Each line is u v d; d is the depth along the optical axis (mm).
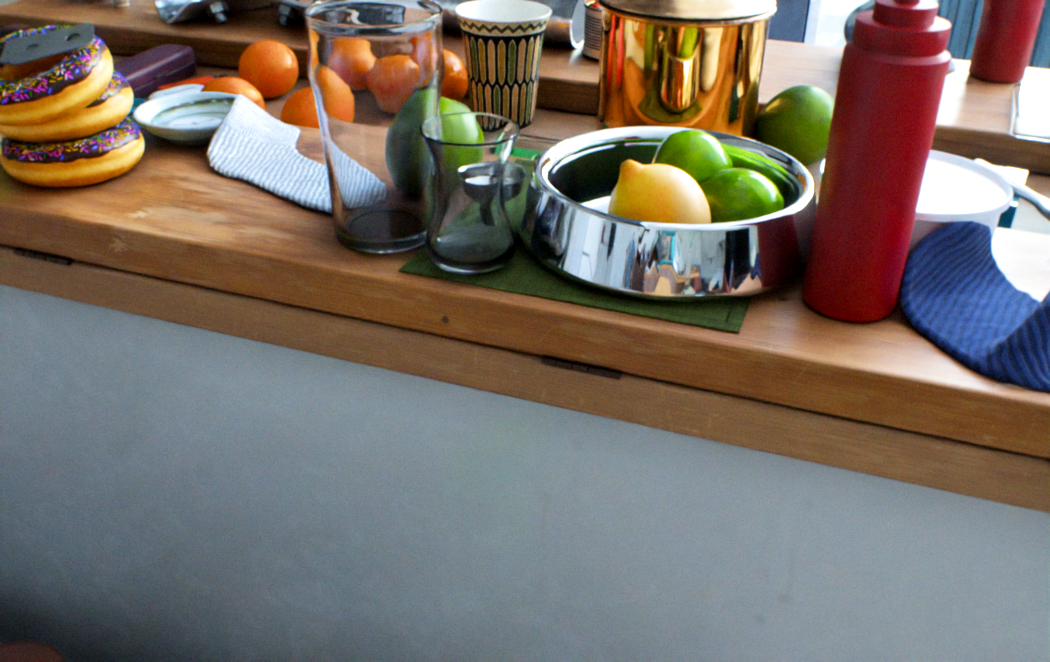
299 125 904
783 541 669
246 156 816
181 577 921
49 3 1289
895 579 652
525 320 624
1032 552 609
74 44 726
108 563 952
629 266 609
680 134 702
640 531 707
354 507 796
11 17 1238
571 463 699
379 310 660
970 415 552
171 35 1170
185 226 711
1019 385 550
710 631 729
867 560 653
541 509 729
